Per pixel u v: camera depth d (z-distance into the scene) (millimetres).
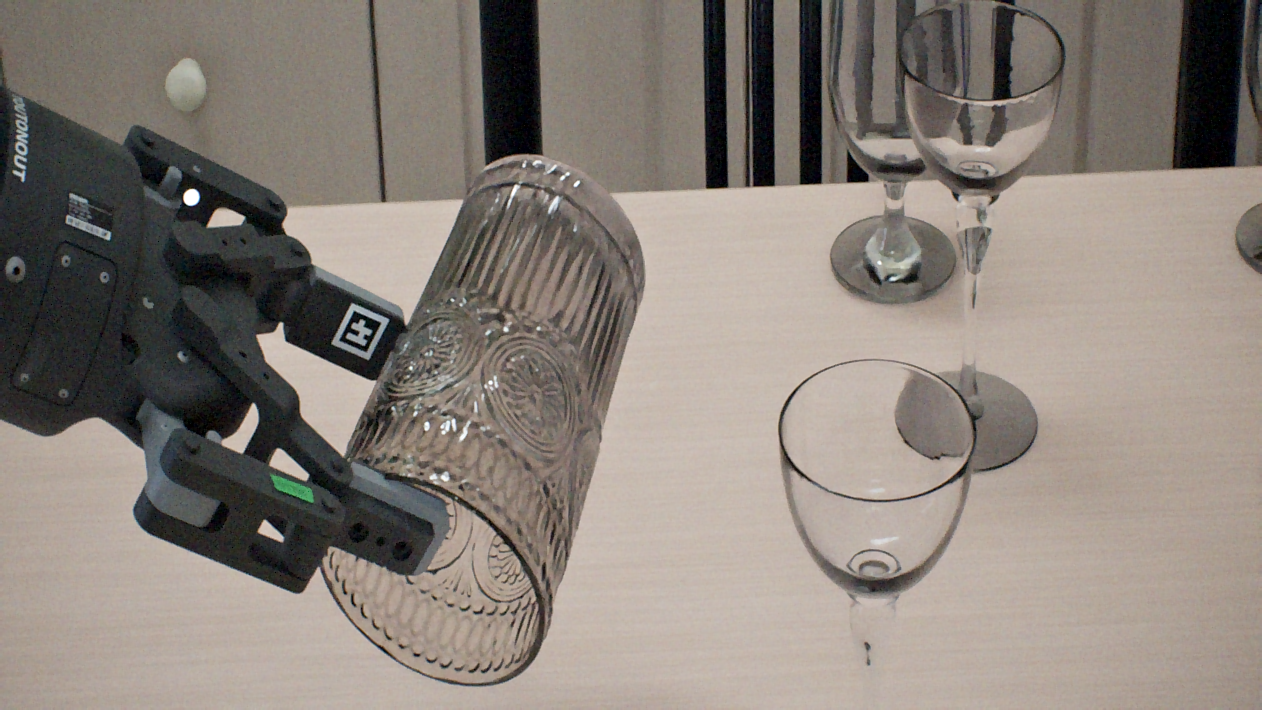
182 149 931
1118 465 1129
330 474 862
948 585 1078
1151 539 1095
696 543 1100
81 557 1103
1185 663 1043
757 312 1211
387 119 2205
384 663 1054
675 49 2188
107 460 1147
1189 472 1125
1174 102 2225
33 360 829
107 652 1062
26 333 824
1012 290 1218
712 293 1222
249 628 1070
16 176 820
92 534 1113
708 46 1498
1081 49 2202
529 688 1042
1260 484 1118
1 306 818
